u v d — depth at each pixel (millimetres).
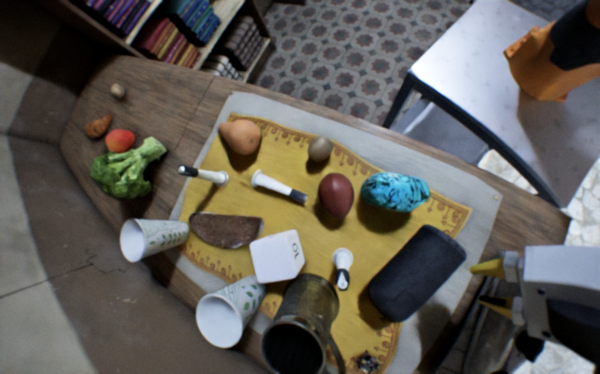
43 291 206
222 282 353
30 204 325
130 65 577
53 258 268
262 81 1418
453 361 234
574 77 217
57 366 151
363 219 305
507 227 256
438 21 1145
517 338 172
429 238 226
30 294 191
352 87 1232
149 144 398
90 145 571
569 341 84
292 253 266
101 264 346
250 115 394
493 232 262
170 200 426
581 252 94
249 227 336
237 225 344
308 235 324
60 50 534
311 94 1298
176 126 456
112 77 604
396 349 260
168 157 447
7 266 201
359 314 284
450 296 258
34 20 445
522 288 126
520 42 284
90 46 641
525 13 313
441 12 1148
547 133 282
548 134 281
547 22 297
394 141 322
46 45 489
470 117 335
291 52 1396
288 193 324
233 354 324
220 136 399
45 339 164
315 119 358
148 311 317
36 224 297
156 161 457
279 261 262
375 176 264
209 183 389
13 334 155
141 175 391
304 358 217
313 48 1353
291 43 1410
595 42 175
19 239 243
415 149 311
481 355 202
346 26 1315
